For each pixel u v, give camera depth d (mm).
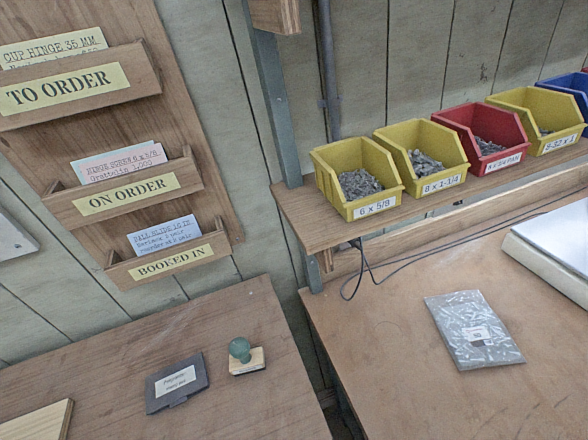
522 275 740
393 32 546
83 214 471
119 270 550
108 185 459
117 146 488
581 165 904
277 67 446
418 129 565
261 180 630
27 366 637
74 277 615
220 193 597
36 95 370
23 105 371
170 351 613
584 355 582
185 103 485
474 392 562
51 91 372
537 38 655
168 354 608
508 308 680
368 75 577
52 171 478
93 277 632
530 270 748
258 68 461
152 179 475
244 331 622
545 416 518
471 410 541
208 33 456
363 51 548
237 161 588
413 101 642
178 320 670
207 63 478
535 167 523
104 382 582
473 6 567
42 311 635
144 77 396
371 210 472
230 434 481
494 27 606
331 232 464
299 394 512
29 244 527
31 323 643
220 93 509
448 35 584
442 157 534
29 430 516
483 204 848
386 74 593
